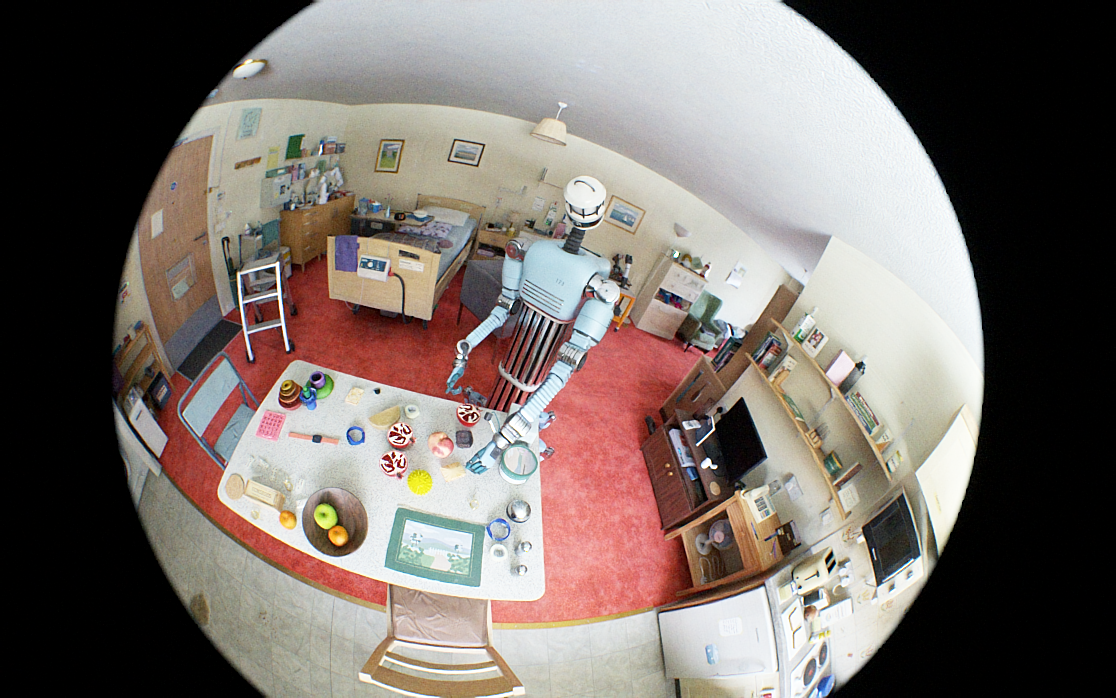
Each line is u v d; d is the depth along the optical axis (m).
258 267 1.173
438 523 0.710
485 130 2.649
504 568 0.674
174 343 0.696
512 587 0.632
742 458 1.381
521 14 0.368
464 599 0.724
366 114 2.100
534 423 1.002
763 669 0.332
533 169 3.088
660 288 4.028
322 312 2.135
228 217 1.026
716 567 1.323
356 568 0.495
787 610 0.506
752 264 3.980
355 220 3.067
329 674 0.331
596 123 1.845
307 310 2.065
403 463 0.767
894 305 0.577
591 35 0.466
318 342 1.865
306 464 0.639
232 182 0.844
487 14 0.365
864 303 0.808
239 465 0.471
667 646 0.913
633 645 0.973
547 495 1.691
